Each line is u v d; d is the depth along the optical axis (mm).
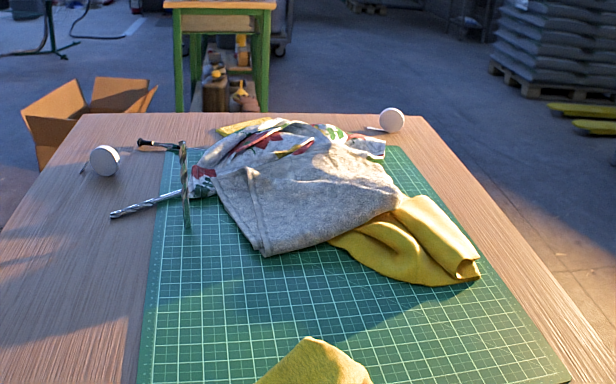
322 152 812
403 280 616
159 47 5017
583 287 1949
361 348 518
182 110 2615
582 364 501
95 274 594
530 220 2415
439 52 5565
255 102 2946
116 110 2966
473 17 6646
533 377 484
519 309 580
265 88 2613
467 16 6832
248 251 657
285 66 4560
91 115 1051
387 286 611
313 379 430
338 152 820
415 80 4447
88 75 4097
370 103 3792
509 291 610
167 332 518
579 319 567
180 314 545
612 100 4420
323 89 4019
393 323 553
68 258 617
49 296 550
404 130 1072
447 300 592
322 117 1107
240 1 2365
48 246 635
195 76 3384
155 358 485
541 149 3248
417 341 529
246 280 605
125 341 504
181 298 568
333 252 667
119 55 4700
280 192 747
